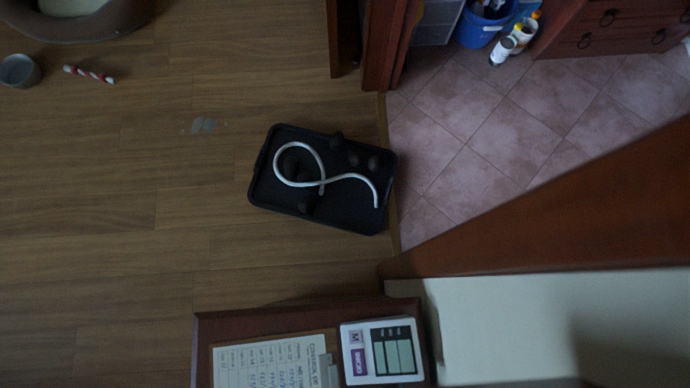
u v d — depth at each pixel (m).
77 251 1.494
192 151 1.606
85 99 1.671
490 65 1.717
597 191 0.196
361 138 1.622
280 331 0.646
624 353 0.202
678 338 0.169
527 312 0.307
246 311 0.659
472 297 0.437
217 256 1.489
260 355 0.633
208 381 0.626
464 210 1.538
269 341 0.638
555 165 1.590
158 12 1.792
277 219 1.528
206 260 1.485
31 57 1.727
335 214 1.518
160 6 1.801
